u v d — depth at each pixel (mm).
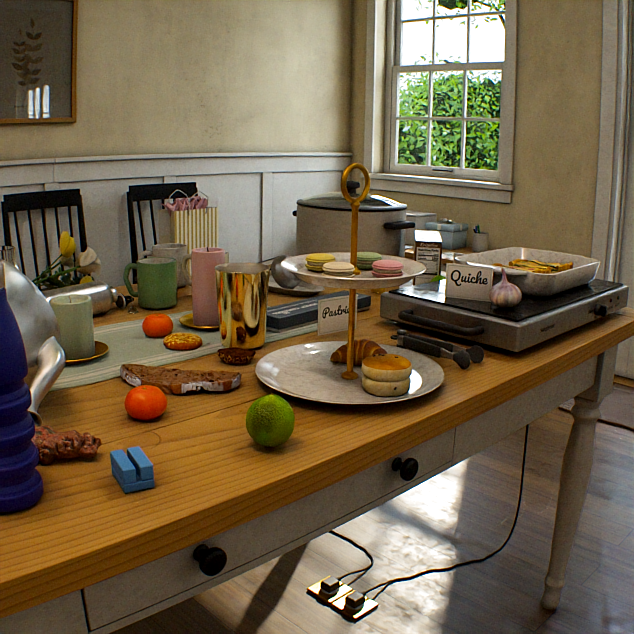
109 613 628
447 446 998
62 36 2811
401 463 903
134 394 814
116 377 972
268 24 3598
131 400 811
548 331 1147
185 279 1513
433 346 1078
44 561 525
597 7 2907
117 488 657
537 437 2570
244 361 1039
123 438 774
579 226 3195
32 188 2879
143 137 3223
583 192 3150
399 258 1010
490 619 1526
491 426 1084
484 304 1183
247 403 891
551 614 1530
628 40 2894
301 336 1201
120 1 2975
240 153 3606
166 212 3044
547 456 2405
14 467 585
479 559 1772
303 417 850
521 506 2059
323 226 1633
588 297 1277
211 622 1514
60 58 2830
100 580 558
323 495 820
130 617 649
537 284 1223
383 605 1593
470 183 3585
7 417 573
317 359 1061
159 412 821
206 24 3329
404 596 1628
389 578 1705
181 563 682
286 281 1520
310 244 1675
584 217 3168
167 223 3053
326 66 3952
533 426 2675
